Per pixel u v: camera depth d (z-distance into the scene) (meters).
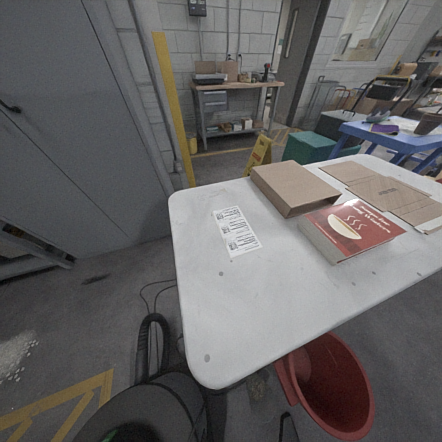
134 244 1.246
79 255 1.114
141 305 0.948
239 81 2.270
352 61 2.939
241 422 0.636
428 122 0.805
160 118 1.010
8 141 0.554
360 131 0.954
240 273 0.357
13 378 0.730
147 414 0.394
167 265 1.136
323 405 0.544
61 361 0.771
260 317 0.295
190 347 0.264
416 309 0.923
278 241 0.421
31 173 0.648
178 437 0.372
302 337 0.273
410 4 2.577
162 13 1.802
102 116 0.590
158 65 0.827
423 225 0.454
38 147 0.596
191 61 2.185
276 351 0.260
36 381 0.722
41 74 0.470
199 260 0.381
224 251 0.399
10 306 0.949
